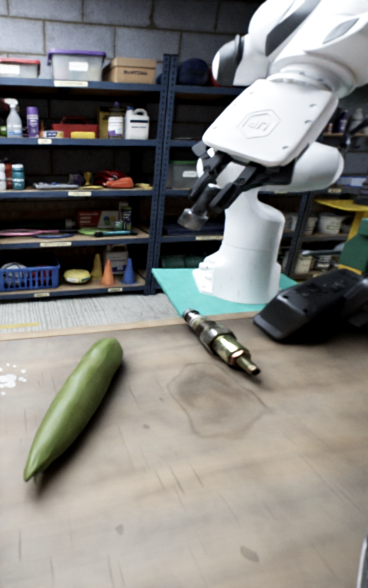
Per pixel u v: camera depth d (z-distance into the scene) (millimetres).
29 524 200
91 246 2713
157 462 239
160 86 1938
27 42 2117
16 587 173
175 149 2550
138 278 2544
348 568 184
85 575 178
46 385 318
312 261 2722
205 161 411
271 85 367
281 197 2877
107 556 185
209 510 208
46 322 2046
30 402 296
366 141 2832
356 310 386
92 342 393
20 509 208
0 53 2111
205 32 2289
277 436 262
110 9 2136
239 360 331
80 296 2426
